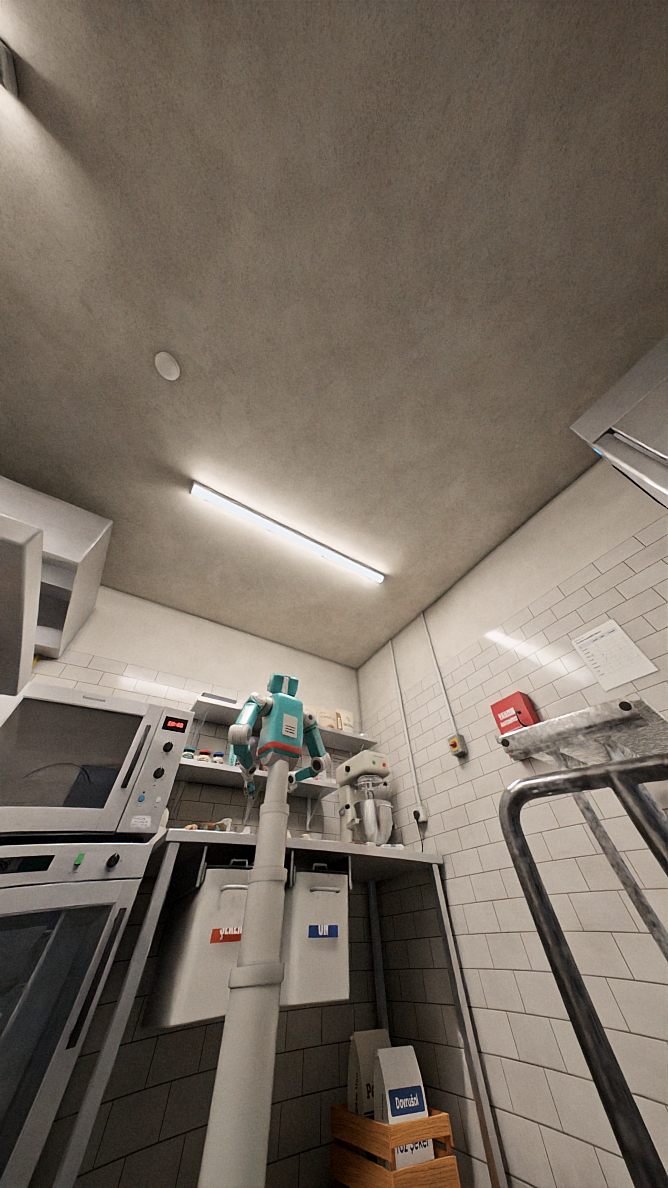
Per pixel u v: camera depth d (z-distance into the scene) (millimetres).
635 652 1670
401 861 2008
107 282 1602
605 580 1897
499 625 2351
